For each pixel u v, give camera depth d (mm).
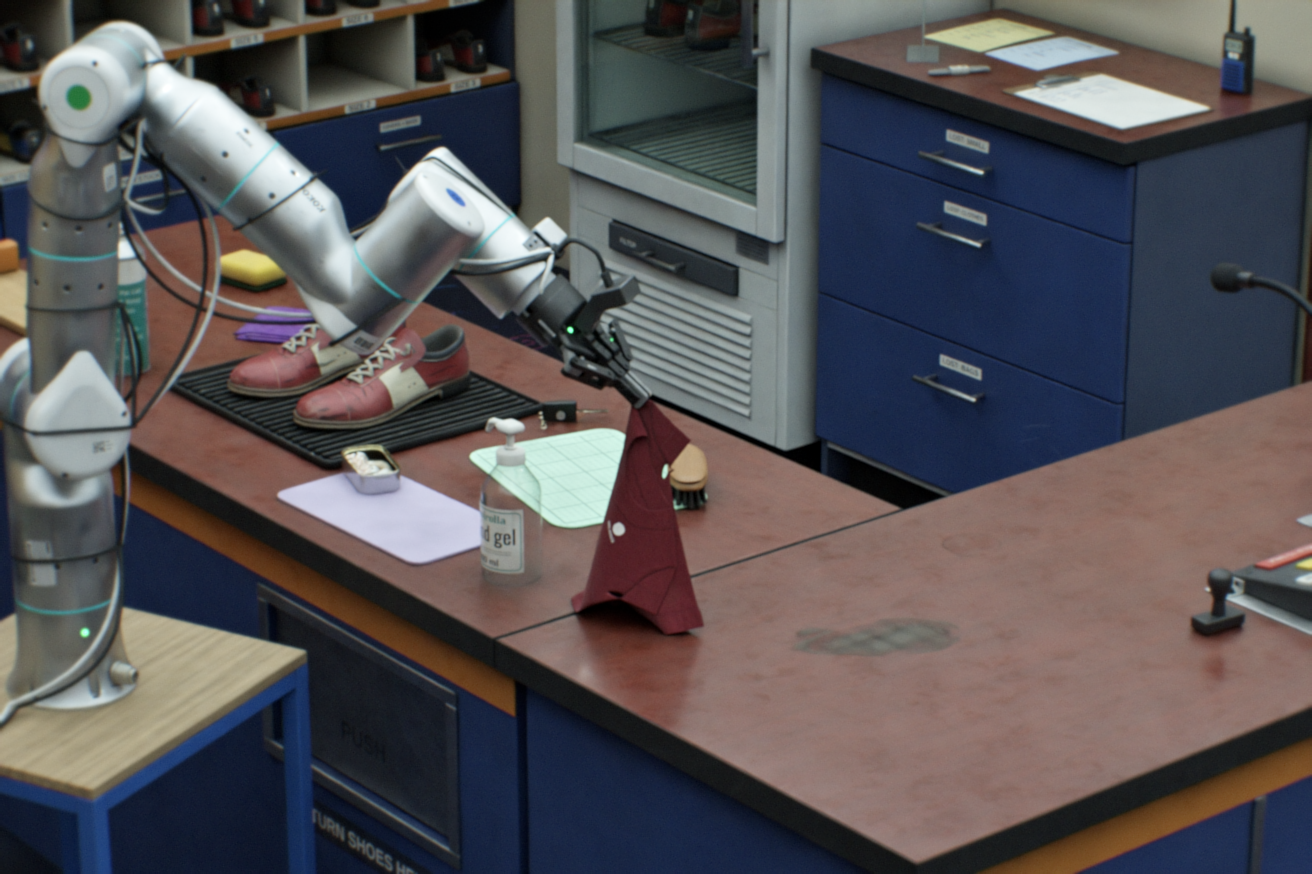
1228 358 6561
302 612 4640
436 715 4467
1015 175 6478
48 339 4118
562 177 8379
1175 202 6350
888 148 6730
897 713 4068
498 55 8438
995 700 4101
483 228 4119
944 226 6657
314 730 4710
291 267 4118
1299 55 6531
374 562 4469
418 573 4437
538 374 5110
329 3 8060
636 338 7401
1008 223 6521
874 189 6787
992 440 6686
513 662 4235
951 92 6529
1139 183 6276
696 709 4076
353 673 4600
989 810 3843
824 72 6828
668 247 7226
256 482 4717
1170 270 6392
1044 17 7023
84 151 4035
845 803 3857
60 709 4308
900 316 6810
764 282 7035
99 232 4088
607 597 4270
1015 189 6486
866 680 4151
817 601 4363
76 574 4271
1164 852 4039
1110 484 4725
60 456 4142
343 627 4578
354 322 4122
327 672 4650
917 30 6932
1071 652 4226
